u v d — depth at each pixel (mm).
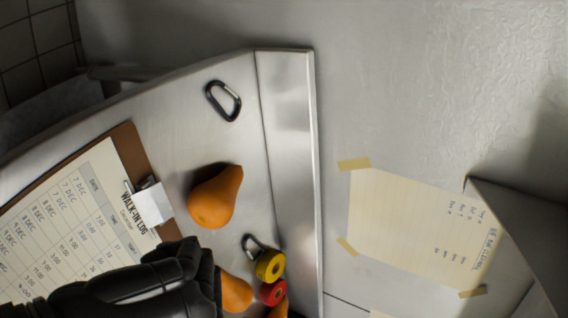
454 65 345
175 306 163
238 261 595
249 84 500
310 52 439
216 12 521
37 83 832
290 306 839
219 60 437
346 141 501
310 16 427
